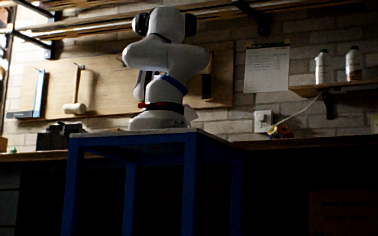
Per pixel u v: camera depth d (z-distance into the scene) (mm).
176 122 2306
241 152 2430
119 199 3417
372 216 2479
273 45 3344
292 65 3280
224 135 3322
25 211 2936
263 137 3242
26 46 3940
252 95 3320
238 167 2425
